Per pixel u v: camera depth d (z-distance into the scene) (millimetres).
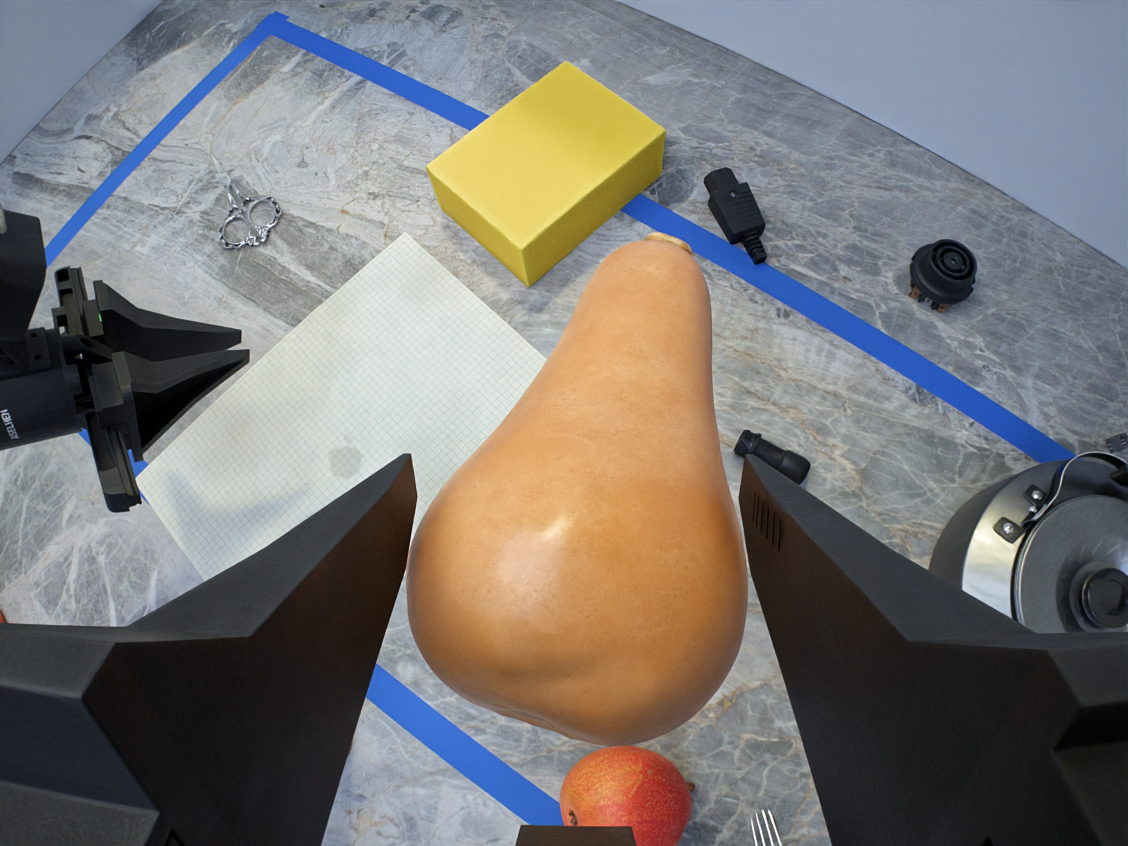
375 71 605
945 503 453
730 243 522
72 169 602
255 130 594
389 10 631
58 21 583
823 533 95
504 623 105
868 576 84
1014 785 53
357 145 579
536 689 110
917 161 540
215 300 540
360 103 594
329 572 91
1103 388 470
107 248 566
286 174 575
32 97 607
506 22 614
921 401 477
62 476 501
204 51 636
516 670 108
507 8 620
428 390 502
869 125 554
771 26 537
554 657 105
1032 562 367
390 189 561
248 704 72
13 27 547
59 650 51
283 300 535
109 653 51
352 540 98
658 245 161
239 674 71
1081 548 369
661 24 602
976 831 57
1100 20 361
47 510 493
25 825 53
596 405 127
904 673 72
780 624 106
